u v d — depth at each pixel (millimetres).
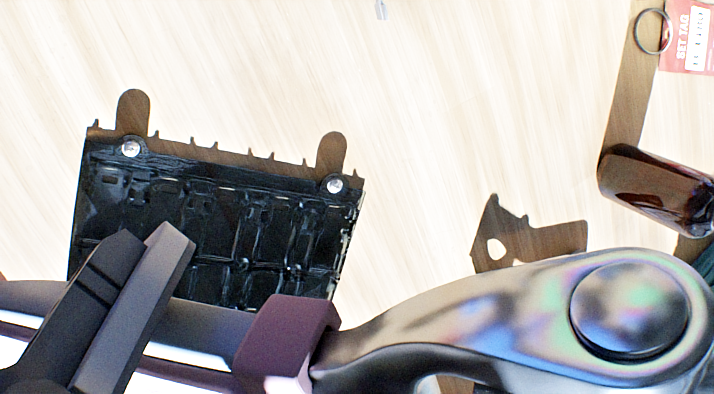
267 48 265
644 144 394
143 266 81
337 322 90
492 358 59
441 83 308
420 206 330
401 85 299
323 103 286
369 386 78
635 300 57
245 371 80
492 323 63
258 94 271
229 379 88
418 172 322
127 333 72
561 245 391
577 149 366
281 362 80
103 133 247
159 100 253
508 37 315
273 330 85
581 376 53
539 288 65
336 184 288
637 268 60
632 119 379
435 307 69
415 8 286
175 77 252
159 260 84
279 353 81
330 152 296
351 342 80
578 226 392
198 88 258
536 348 58
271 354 81
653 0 351
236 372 81
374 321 78
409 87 301
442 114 315
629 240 424
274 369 79
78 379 63
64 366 66
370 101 295
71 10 223
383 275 337
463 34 303
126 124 250
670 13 360
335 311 89
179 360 92
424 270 348
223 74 261
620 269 61
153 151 260
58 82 231
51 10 219
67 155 244
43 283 117
